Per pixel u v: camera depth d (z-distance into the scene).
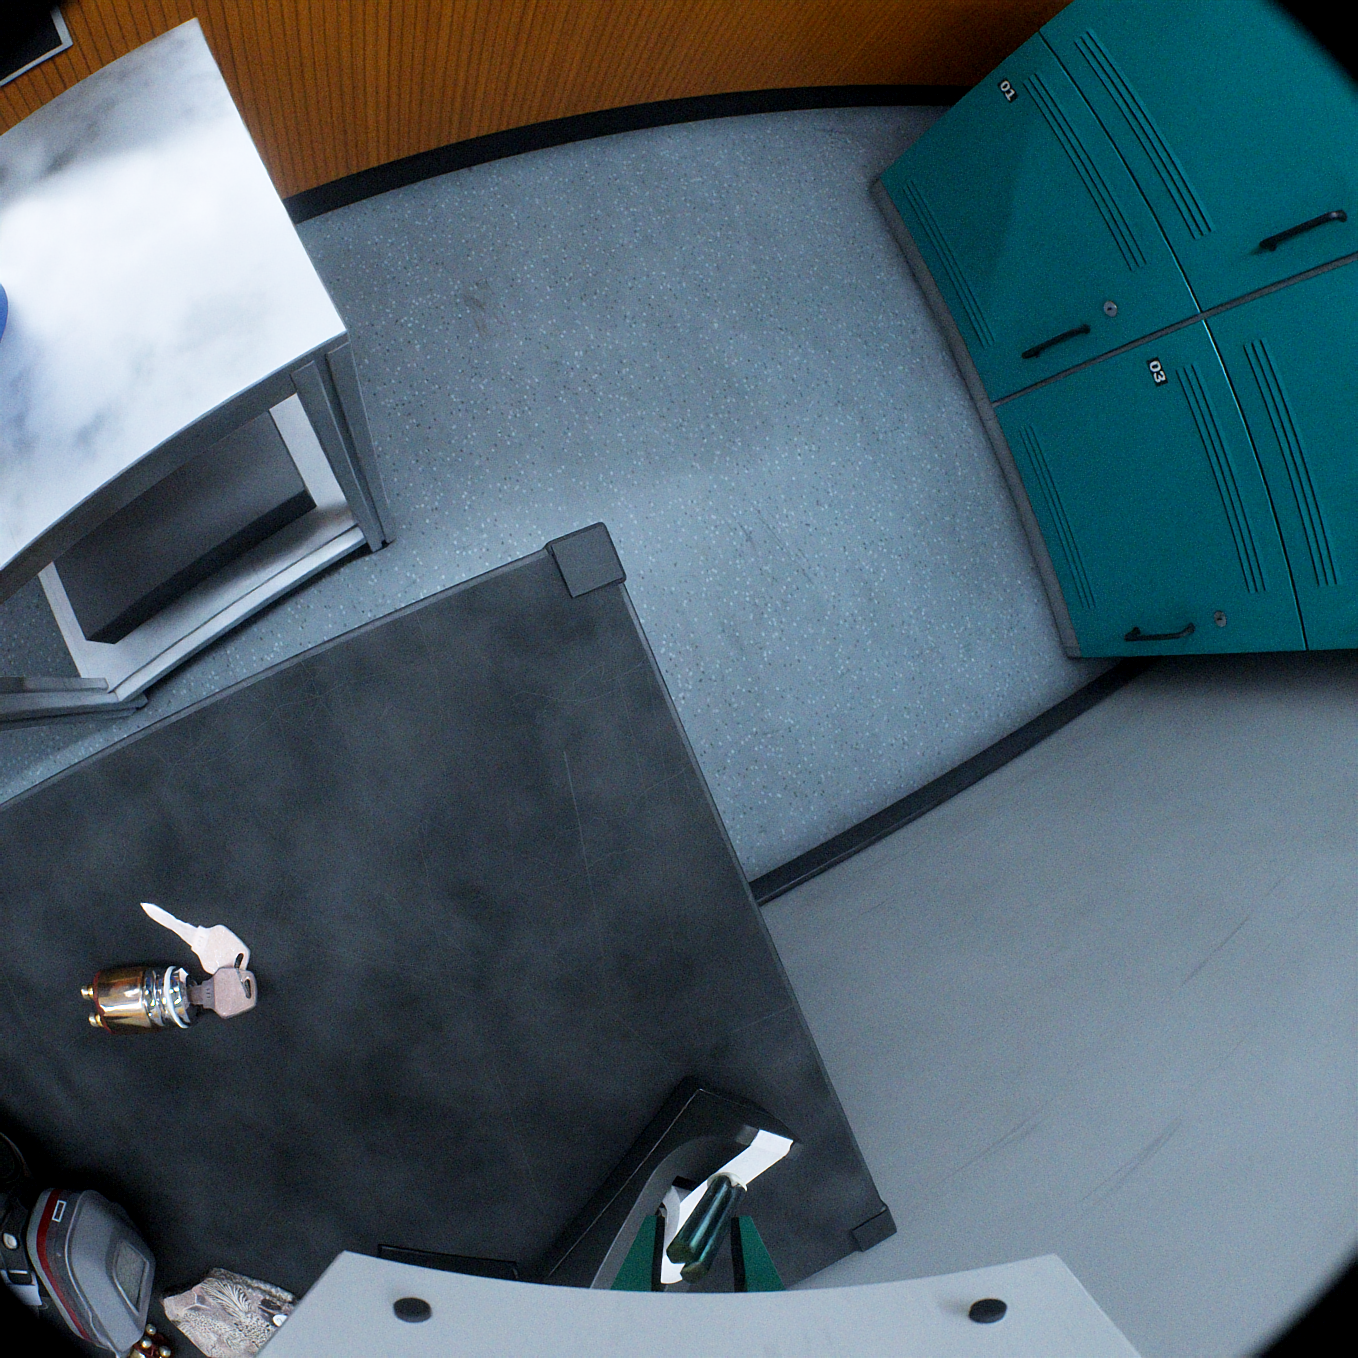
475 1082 0.356
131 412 0.379
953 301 1.292
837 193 1.332
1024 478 1.339
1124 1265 0.342
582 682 0.373
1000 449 1.389
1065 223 0.978
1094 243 0.950
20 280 0.348
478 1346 0.085
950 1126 0.570
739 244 1.277
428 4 0.691
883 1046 0.726
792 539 1.292
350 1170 0.336
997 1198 0.465
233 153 0.388
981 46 1.142
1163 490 1.051
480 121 1.015
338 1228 0.332
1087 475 1.192
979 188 1.092
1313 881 0.590
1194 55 0.604
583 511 1.203
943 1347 0.082
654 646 1.230
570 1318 0.096
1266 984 0.512
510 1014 0.362
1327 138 0.509
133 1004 0.284
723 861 0.390
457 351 1.152
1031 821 1.059
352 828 0.344
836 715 1.309
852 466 1.323
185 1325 0.287
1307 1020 0.442
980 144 1.034
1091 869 0.858
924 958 0.854
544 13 0.797
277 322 0.403
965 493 1.385
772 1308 0.100
